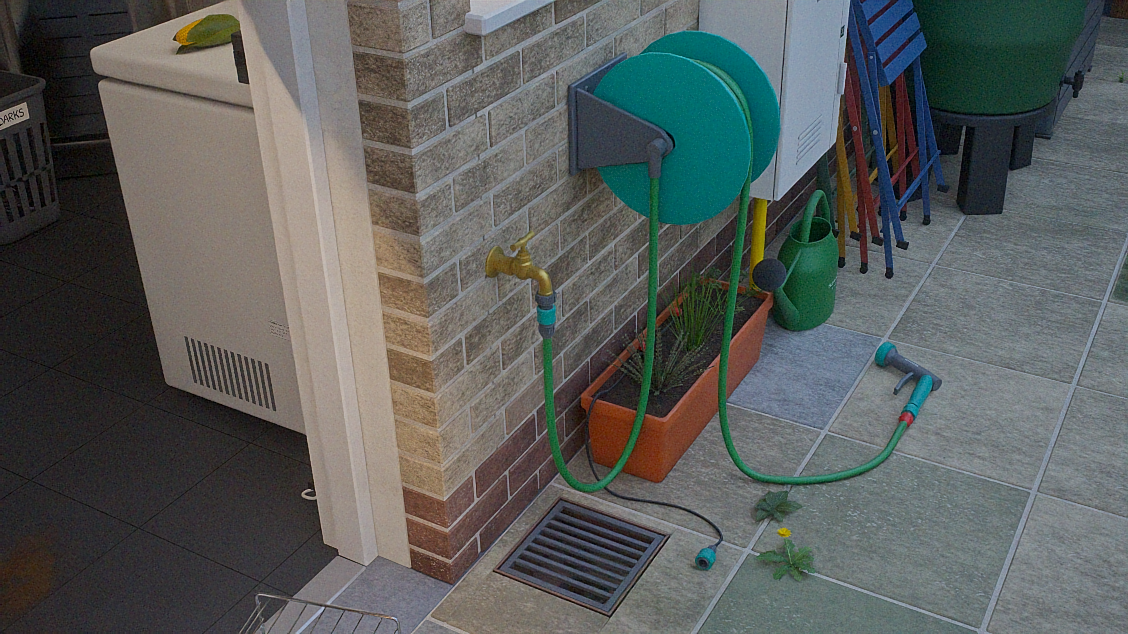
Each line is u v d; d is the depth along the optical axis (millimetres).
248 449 2779
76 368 3102
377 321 2130
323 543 2489
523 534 2503
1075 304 3269
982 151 3676
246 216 2513
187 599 2355
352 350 2200
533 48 2152
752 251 3049
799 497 2584
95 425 2878
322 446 2312
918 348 3092
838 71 3049
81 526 2554
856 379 2983
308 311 2150
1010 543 2443
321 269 2080
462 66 1969
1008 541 2447
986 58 3519
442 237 2040
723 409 2572
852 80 3203
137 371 3083
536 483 2597
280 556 2457
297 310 2185
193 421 2883
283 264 2147
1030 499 2567
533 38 2153
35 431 2862
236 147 2431
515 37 2094
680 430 2639
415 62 1855
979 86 3578
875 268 3473
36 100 3661
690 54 2338
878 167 3282
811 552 2432
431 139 1950
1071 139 4277
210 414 2907
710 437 2779
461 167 2047
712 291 3029
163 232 2682
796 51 2723
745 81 2304
